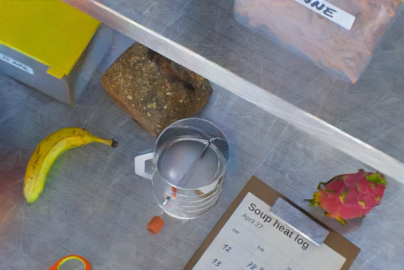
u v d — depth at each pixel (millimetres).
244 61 869
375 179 1262
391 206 1348
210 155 1309
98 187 1330
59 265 1268
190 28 881
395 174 853
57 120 1374
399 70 876
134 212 1316
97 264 1278
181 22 884
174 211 1295
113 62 1377
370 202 1269
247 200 1332
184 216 1303
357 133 842
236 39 879
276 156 1372
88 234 1296
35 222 1299
